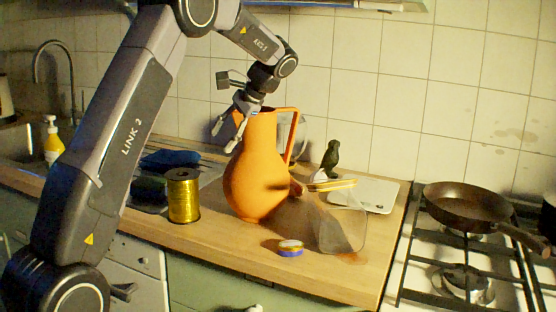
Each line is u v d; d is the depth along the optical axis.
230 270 0.828
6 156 1.556
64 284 0.348
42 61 1.754
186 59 1.411
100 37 1.557
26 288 0.343
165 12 0.431
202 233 0.841
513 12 0.952
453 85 1.073
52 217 0.367
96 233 0.388
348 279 0.710
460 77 1.059
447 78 1.075
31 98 1.861
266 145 0.855
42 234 0.369
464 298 0.720
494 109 1.042
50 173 0.387
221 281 0.847
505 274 0.803
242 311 0.846
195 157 1.250
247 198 0.847
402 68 1.120
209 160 1.291
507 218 0.872
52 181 0.381
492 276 0.732
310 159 1.316
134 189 0.988
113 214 0.403
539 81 0.969
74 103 1.576
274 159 0.870
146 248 0.906
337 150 1.174
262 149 0.854
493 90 1.030
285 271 0.733
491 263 0.846
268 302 0.809
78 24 1.593
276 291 0.793
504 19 0.968
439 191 1.073
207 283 0.866
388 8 0.866
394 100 1.154
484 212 0.993
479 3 0.984
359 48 1.156
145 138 0.434
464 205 1.032
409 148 1.173
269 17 1.243
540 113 0.989
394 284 0.771
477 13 0.994
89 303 0.375
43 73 1.771
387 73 1.142
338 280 0.706
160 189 0.977
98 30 1.552
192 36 0.466
